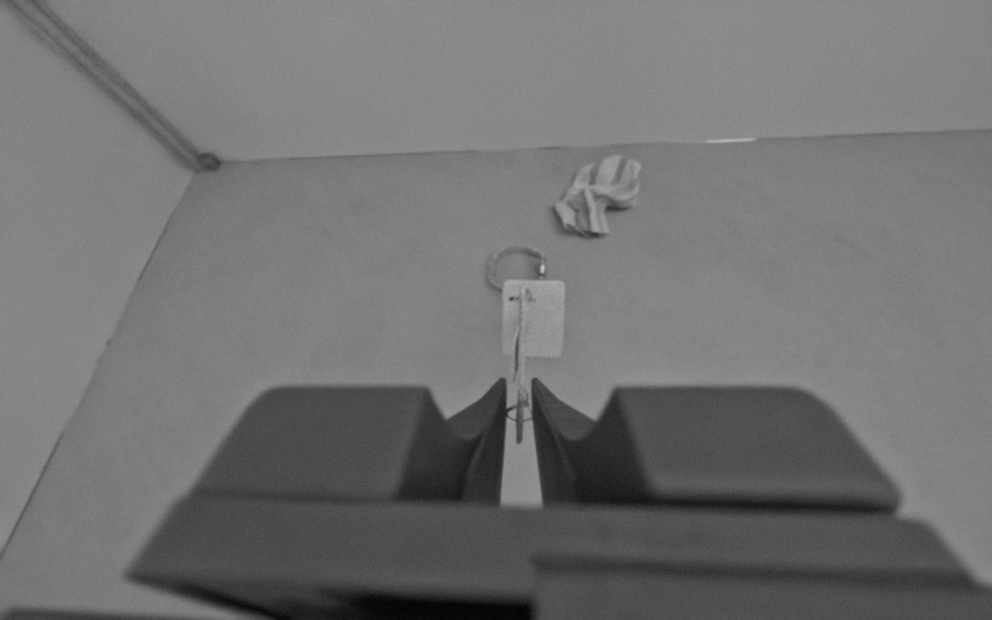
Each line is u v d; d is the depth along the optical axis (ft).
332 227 1.495
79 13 1.141
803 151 1.497
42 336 1.147
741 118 1.452
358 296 1.343
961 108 1.394
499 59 1.251
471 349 1.223
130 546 1.036
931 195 1.362
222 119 1.499
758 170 1.471
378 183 1.585
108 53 1.256
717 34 1.166
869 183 1.405
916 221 1.318
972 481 0.965
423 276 1.362
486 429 0.264
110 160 1.348
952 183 1.379
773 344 1.160
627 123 1.483
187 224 1.558
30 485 1.114
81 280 1.253
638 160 1.538
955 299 1.183
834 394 1.083
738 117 1.448
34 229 1.130
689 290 1.262
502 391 0.390
